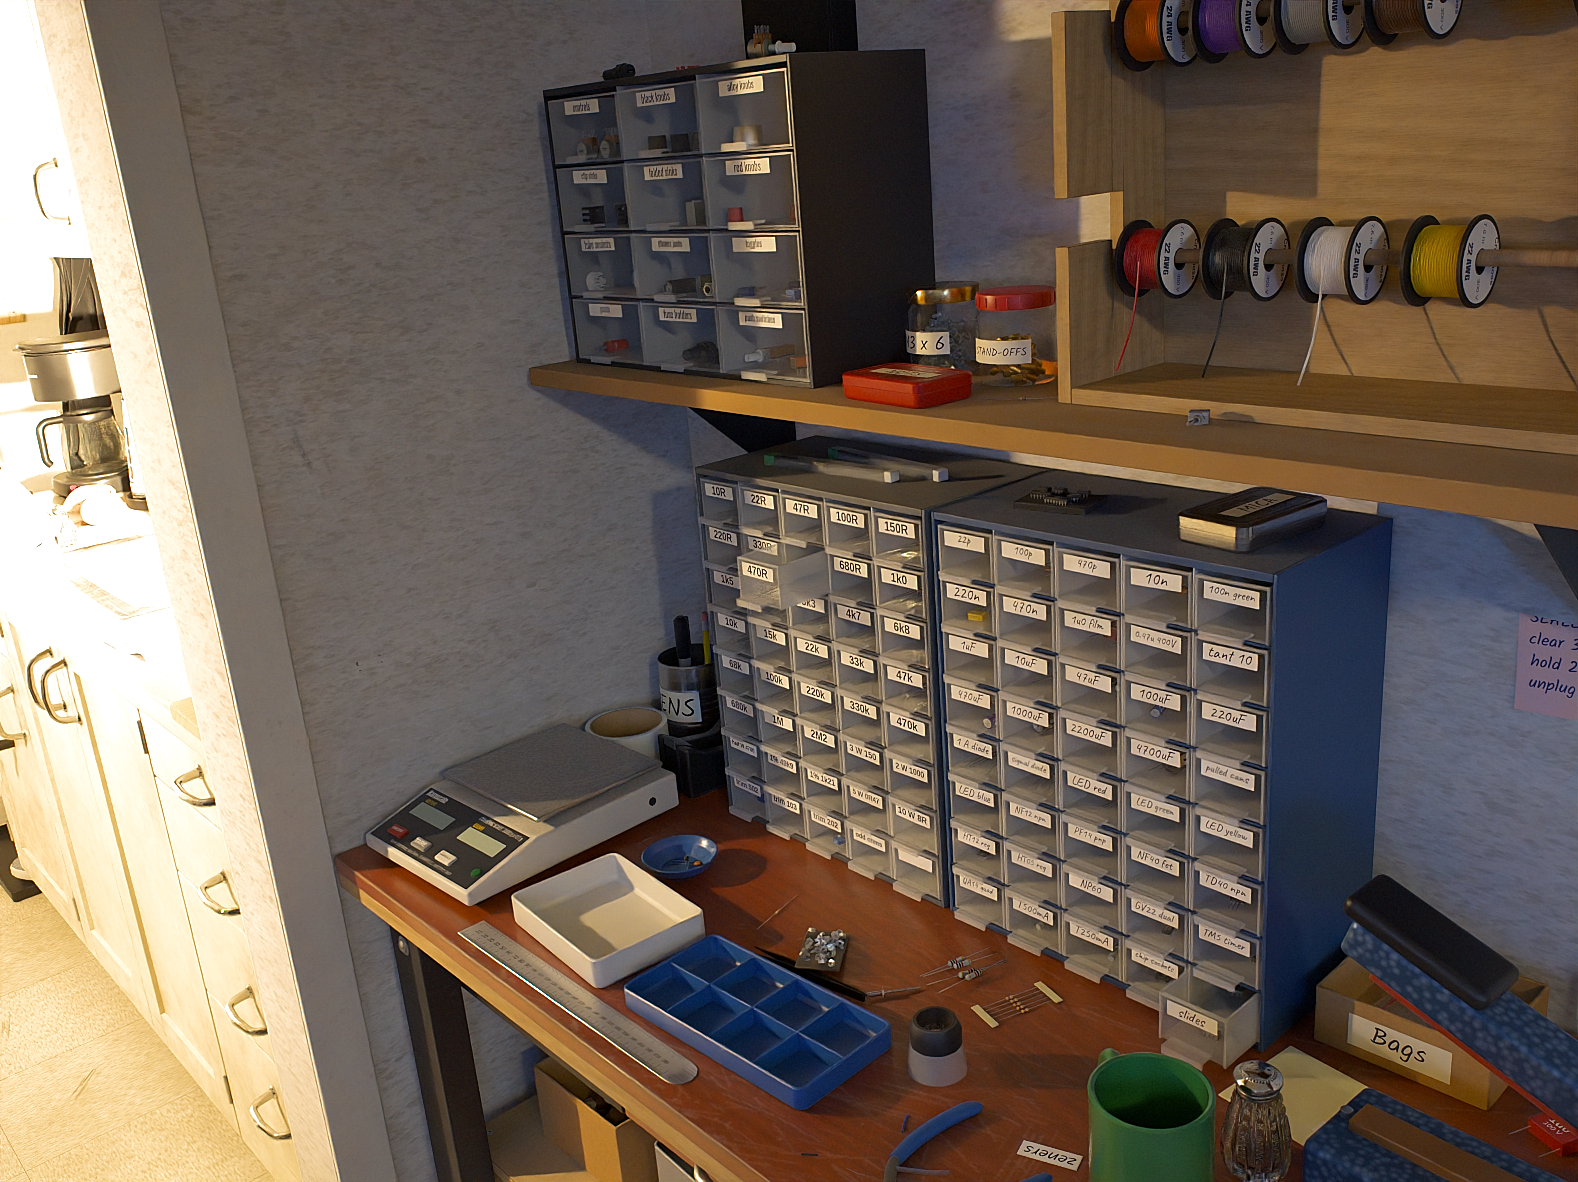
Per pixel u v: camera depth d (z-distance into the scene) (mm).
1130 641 991
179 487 1251
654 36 1460
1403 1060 947
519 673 1505
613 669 1588
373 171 1297
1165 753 981
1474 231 819
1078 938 1122
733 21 1365
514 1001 1140
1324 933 1020
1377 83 909
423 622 1417
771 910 1222
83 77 1154
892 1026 1050
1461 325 910
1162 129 1030
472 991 1387
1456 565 967
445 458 1400
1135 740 998
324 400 1306
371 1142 1479
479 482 1430
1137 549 951
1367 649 983
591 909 1242
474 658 1465
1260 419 906
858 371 1107
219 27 1186
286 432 1288
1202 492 1077
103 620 2045
